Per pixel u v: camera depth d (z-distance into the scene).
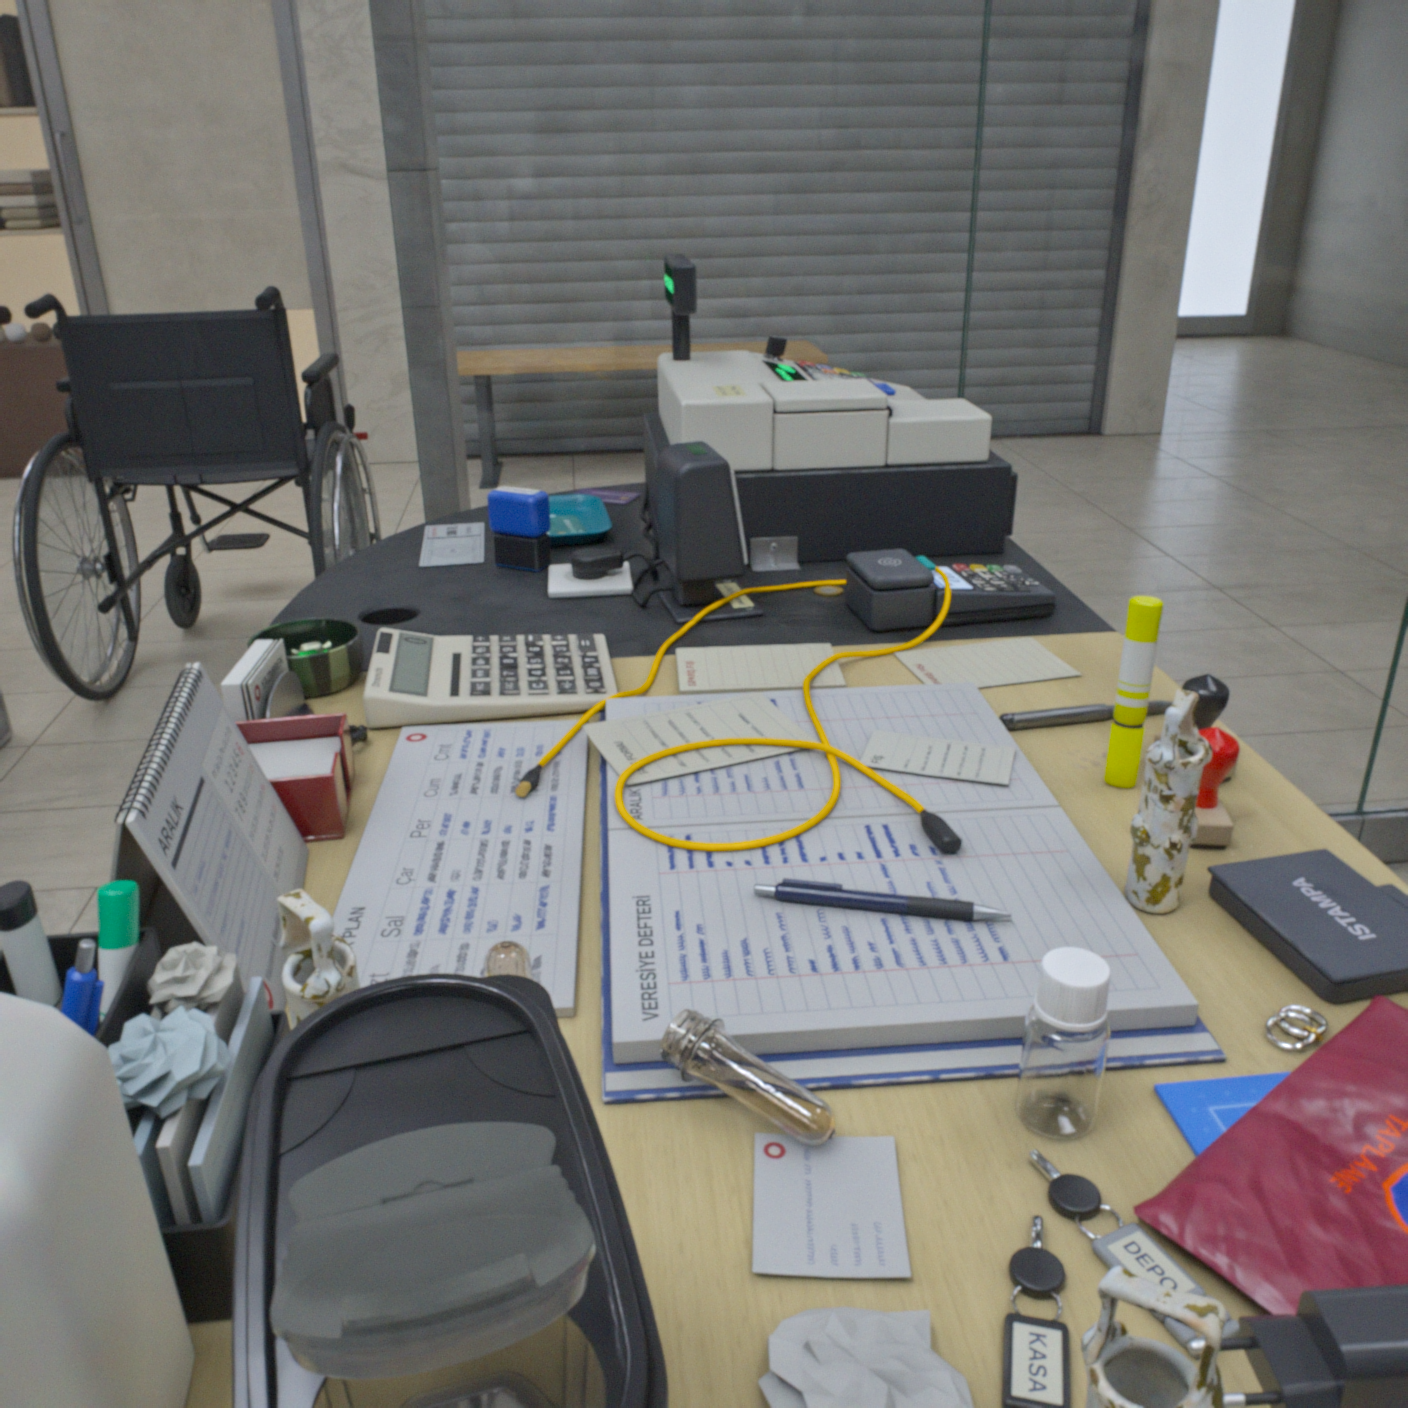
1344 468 4.659
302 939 0.510
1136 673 0.799
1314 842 0.769
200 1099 0.472
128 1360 0.377
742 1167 0.532
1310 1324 0.369
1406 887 0.721
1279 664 2.931
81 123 4.418
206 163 4.517
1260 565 3.612
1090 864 0.717
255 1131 0.314
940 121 4.693
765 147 4.669
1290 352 7.208
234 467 2.690
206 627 3.273
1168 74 4.647
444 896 0.716
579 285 4.810
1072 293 5.019
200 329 2.564
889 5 4.506
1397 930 0.650
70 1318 0.340
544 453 5.076
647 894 0.695
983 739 0.869
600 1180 0.298
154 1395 0.397
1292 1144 0.520
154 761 0.594
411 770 0.862
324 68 4.351
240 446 2.672
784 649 1.053
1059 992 0.514
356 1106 0.333
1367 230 6.951
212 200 4.571
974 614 1.117
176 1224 0.466
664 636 1.109
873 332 5.011
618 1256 0.277
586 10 4.414
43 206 4.643
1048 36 4.609
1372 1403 0.353
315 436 2.725
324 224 4.612
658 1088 0.572
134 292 4.676
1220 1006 0.625
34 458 2.598
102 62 4.345
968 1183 0.521
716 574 1.131
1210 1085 0.568
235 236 4.631
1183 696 0.662
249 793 0.709
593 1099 0.571
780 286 4.889
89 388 2.598
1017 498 4.325
